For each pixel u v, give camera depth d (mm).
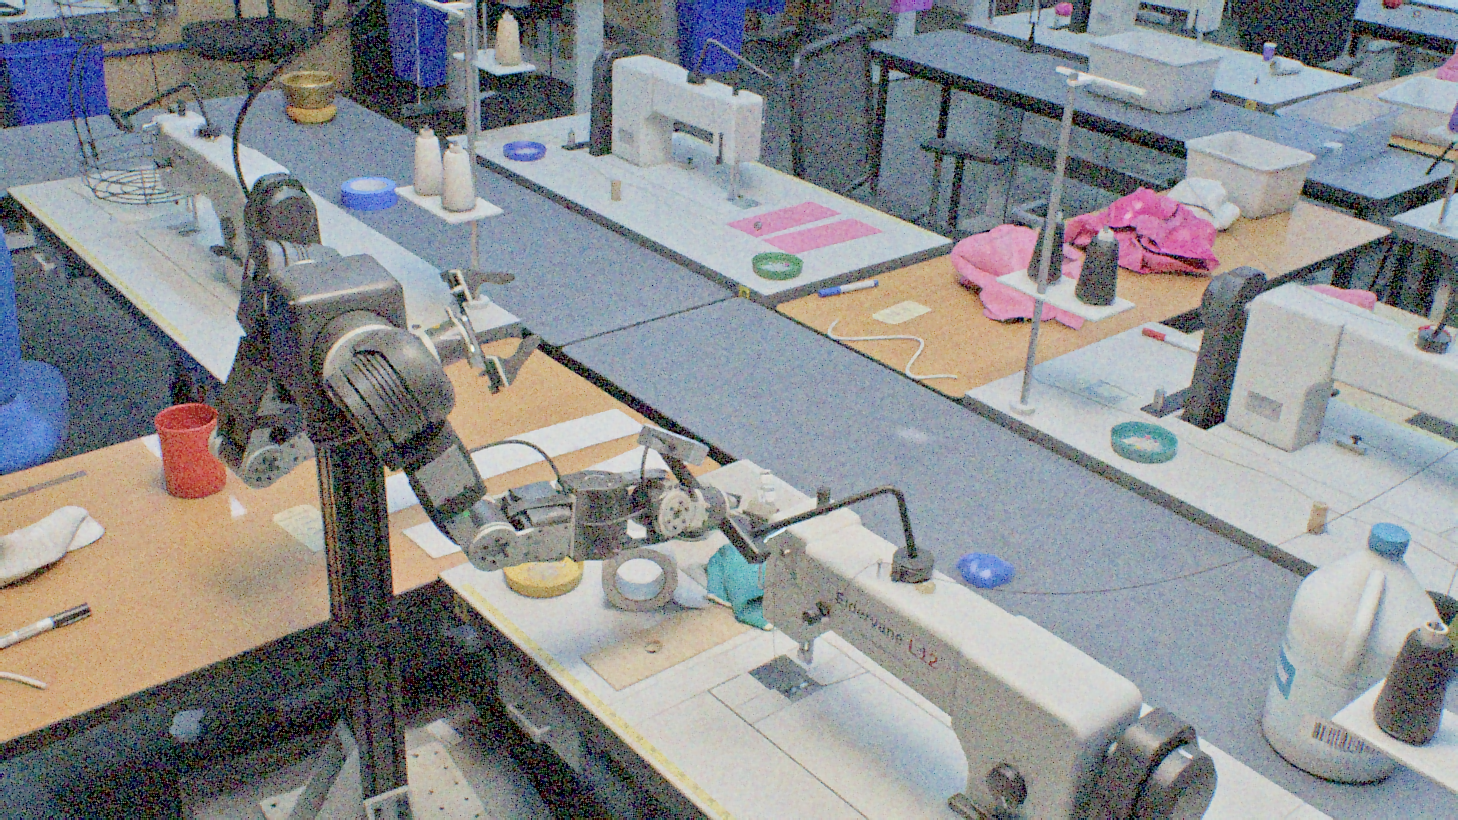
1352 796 1618
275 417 1703
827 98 3779
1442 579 1988
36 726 1623
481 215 2502
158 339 2555
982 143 6402
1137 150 6413
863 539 1578
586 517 1627
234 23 5793
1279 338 2252
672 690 1699
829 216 3188
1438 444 2348
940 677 1446
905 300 2837
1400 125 4036
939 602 1473
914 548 1503
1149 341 2664
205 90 6257
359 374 1402
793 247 3008
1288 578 2010
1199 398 2370
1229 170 3367
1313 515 2070
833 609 1551
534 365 2504
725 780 1566
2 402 2617
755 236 3056
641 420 2341
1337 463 2274
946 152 3982
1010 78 4446
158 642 1768
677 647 1770
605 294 2797
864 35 3887
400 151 3531
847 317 2750
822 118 3772
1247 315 2327
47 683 1690
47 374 2985
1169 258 2986
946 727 1662
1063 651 1406
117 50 5939
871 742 1632
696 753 1603
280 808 1887
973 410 2434
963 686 1413
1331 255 3177
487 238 3035
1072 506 2159
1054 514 2136
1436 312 3486
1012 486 2204
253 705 2806
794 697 1698
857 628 1528
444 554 1964
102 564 1911
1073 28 4981
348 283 1504
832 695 1704
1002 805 1395
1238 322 2332
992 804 1427
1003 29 4967
